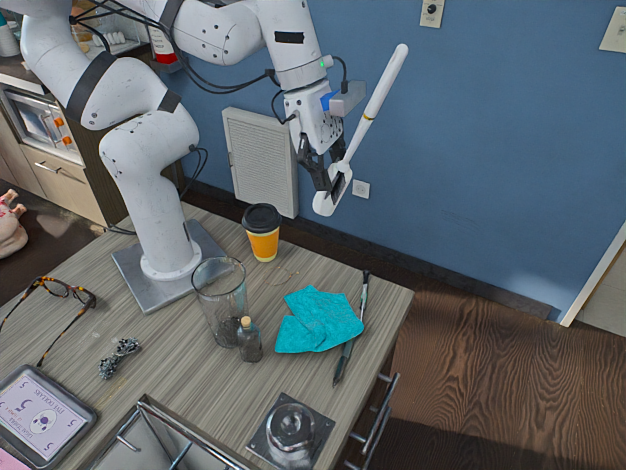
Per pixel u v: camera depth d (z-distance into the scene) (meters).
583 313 1.912
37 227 2.438
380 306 0.811
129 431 0.680
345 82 0.617
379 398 1.027
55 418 0.649
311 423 0.609
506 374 1.693
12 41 1.982
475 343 1.803
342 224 2.199
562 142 1.428
